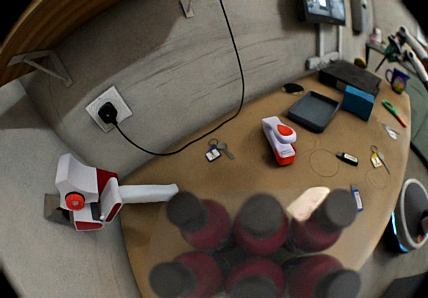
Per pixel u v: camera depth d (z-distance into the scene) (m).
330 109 0.346
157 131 0.379
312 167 0.268
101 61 0.201
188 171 0.348
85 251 0.158
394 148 0.203
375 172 0.202
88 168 0.173
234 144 0.363
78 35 0.132
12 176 0.064
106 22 0.151
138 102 0.305
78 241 0.158
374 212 0.161
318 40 0.405
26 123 0.114
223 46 0.312
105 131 0.292
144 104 0.316
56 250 0.099
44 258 0.067
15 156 0.078
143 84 0.286
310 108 0.369
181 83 0.331
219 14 0.247
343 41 0.486
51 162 0.176
